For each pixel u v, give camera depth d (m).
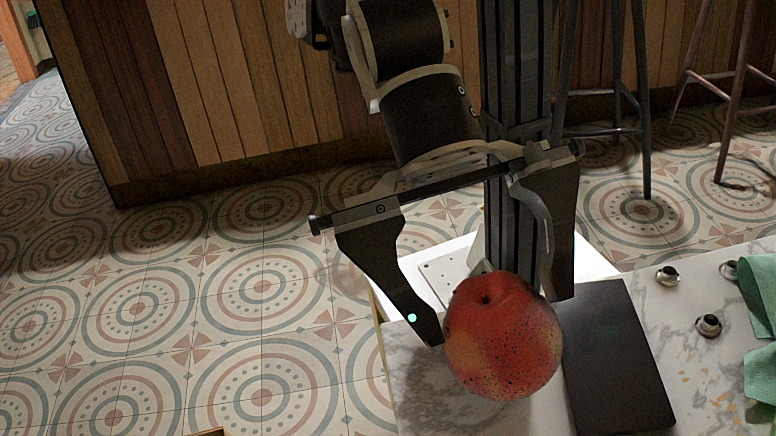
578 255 0.914
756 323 0.432
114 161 1.917
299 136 2.001
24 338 1.532
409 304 0.317
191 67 1.778
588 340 0.441
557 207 0.334
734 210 1.659
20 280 1.767
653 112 2.210
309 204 1.940
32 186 2.310
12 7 3.346
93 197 2.157
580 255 0.914
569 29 1.489
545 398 0.411
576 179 0.339
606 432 0.371
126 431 1.249
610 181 1.859
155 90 1.797
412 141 0.329
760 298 0.453
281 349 1.431
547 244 0.341
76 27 1.615
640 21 1.465
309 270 1.667
